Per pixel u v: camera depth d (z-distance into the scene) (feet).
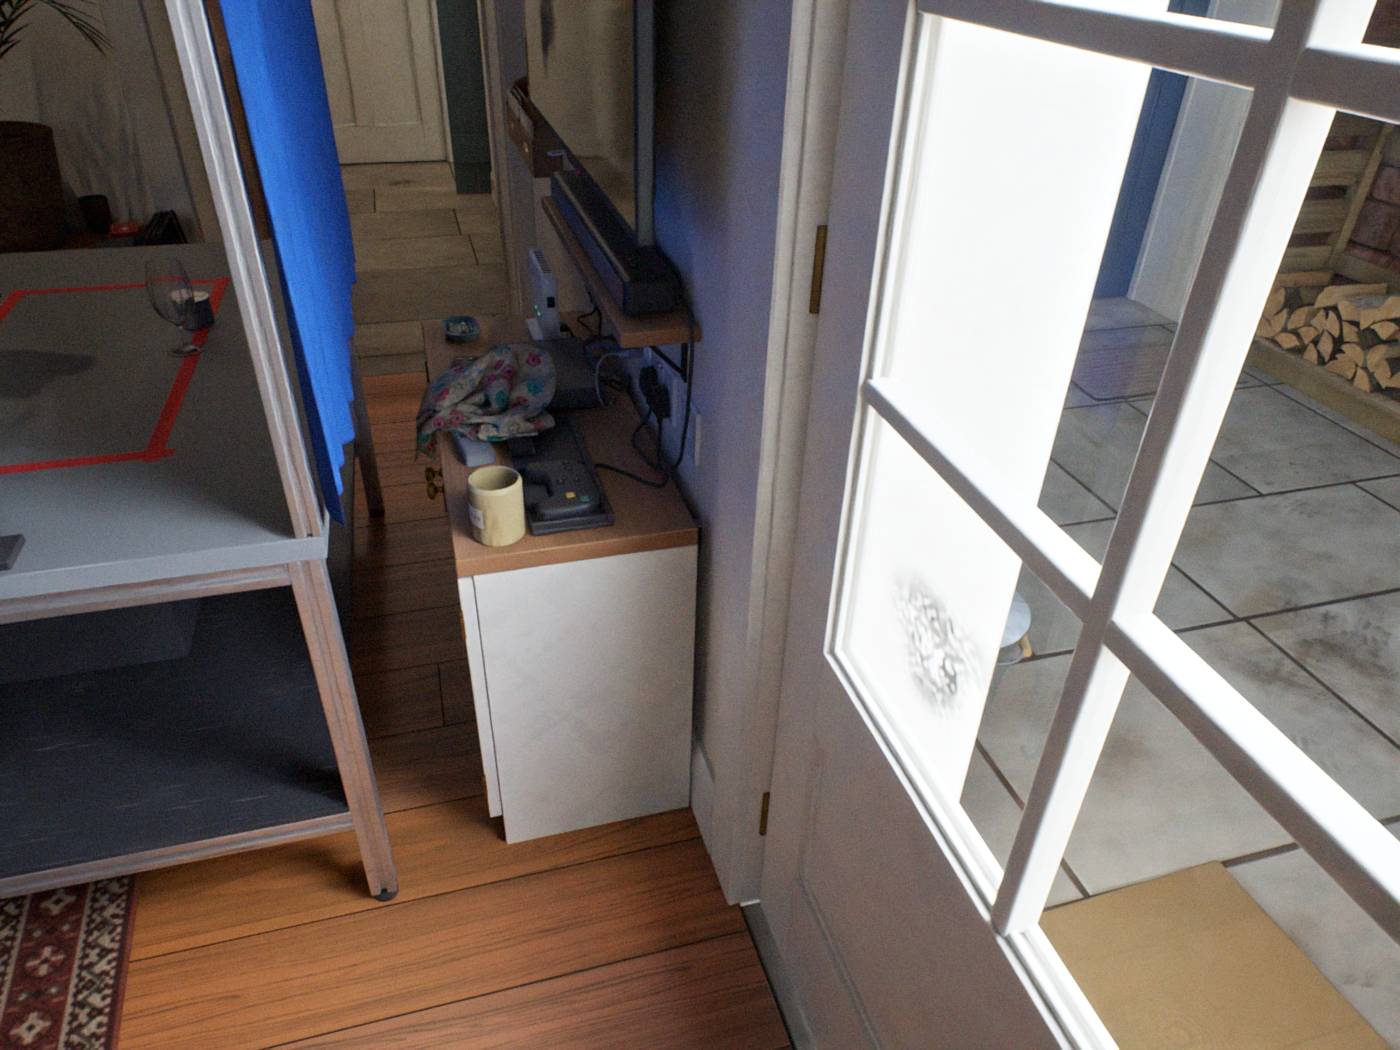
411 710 6.283
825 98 2.939
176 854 4.552
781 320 3.336
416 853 5.357
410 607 7.178
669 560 4.650
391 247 14.266
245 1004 4.613
